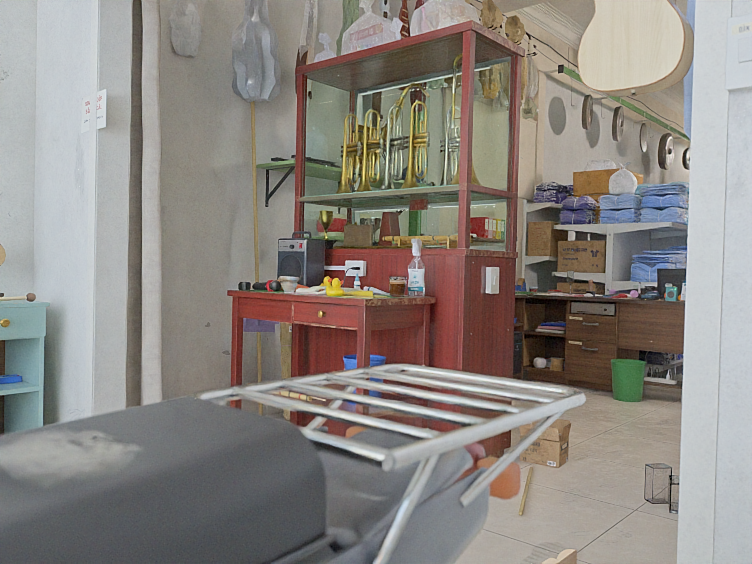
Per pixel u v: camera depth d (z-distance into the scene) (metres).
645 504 2.697
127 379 2.905
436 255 3.004
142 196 2.824
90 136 2.677
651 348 5.022
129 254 2.890
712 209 1.149
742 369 1.121
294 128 4.244
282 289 3.140
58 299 2.879
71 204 2.797
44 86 2.978
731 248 1.132
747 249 1.116
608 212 5.965
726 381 1.137
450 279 2.953
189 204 3.676
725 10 1.136
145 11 2.794
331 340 3.448
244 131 3.946
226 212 3.866
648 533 2.395
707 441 1.153
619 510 2.621
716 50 1.145
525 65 5.964
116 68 2.700
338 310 2.728
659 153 8.697
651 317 5.023
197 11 3.578
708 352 1.152
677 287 5.169
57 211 2.887
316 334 3.523
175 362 3.640
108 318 2.708
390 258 3.184
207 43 3.732
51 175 2.928
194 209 3.702
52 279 2.919
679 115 10.164
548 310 6.078
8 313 2.613
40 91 3.007
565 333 5.572
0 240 2.950
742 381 1.121
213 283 3.813
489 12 5.672
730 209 1.133
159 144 2.835
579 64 1.335
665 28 1.224
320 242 3.335
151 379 2.843
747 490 1.115
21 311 2.650
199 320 3.749
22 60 2.996
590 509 2.624
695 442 1.166
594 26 1.312
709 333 1.151
